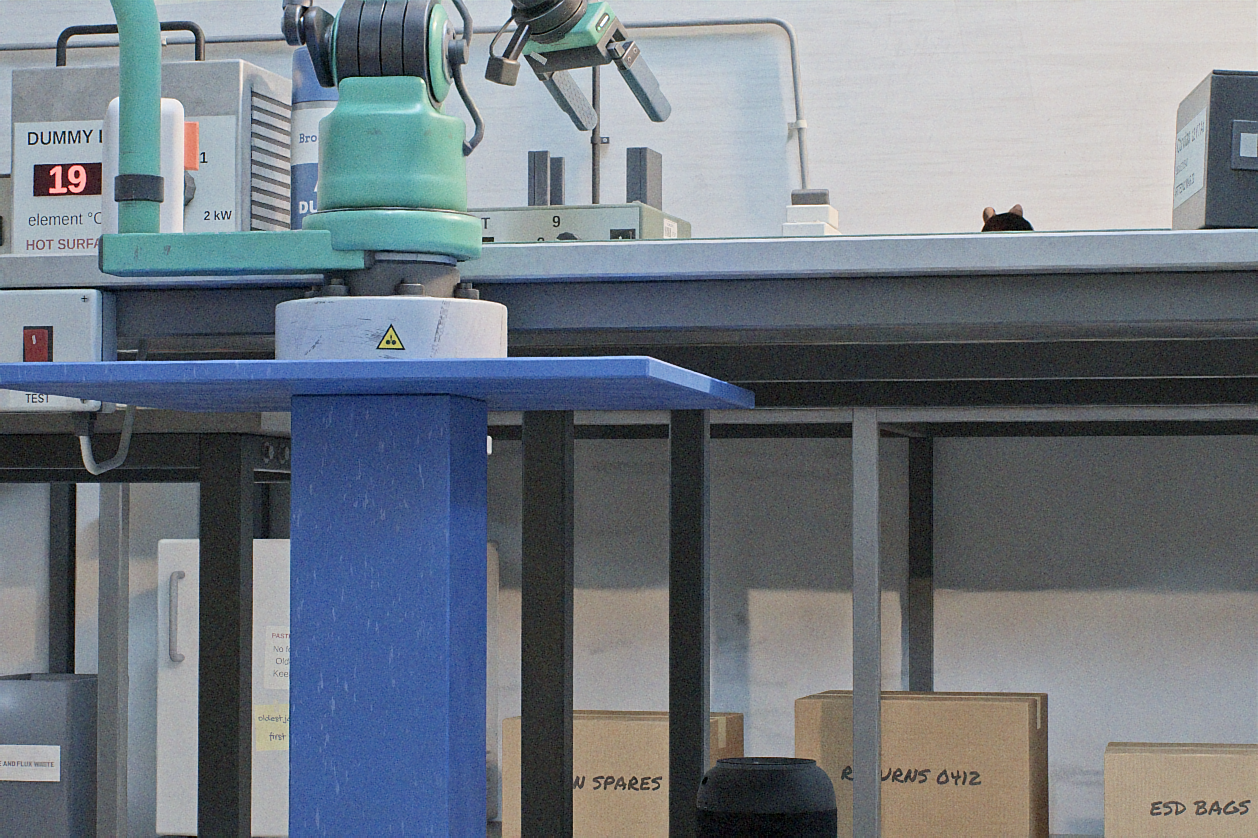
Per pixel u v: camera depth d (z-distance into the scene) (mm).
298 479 1844
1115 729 5417
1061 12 2514
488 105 2618
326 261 1846
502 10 2619
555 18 2274
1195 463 5405
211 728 2764
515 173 2610
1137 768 4822
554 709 2715
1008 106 2520
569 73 2364
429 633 1825
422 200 1850
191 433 2785
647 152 2458
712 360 2589
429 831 1820
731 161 2570
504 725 5055
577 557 5644
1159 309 1886
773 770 3103
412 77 1860
